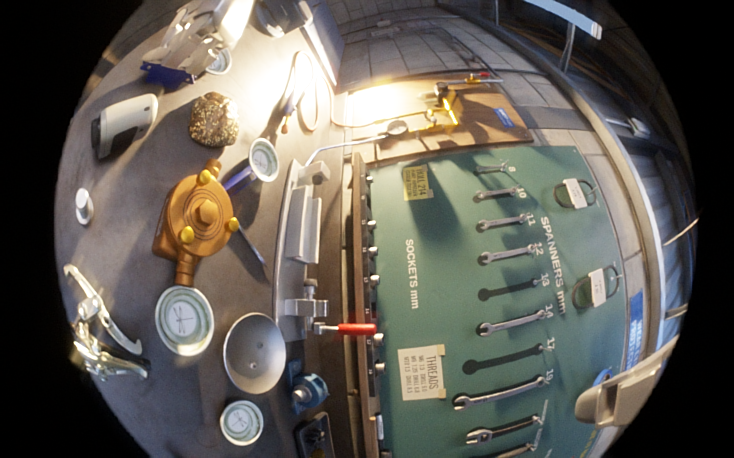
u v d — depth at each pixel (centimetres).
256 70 34.6
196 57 10.2
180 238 12.2
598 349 24.4
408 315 47.8
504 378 34.1
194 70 11.3
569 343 30.5
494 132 60.2
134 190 11.6
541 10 108.1
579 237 39.6
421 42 106.3
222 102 23.2
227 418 14.7
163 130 15.2
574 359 27.6
